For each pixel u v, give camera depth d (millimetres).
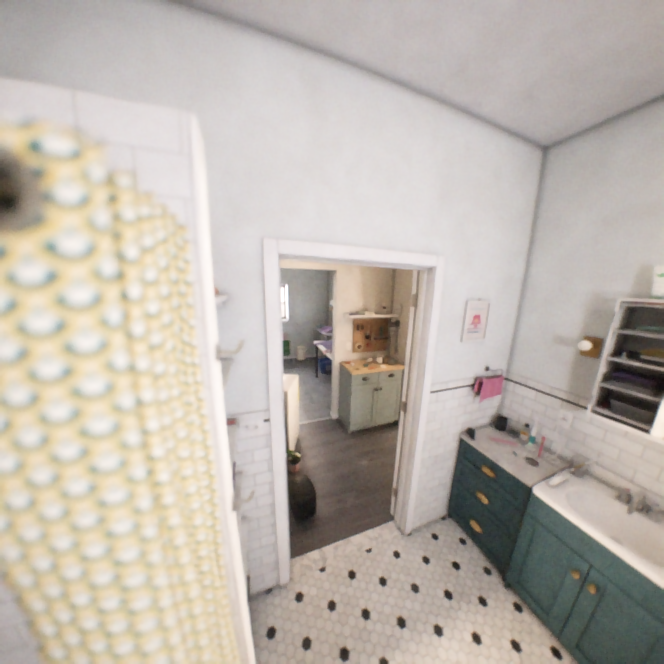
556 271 1414
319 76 896
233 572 602
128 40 679
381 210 1113
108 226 162
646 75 864
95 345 168
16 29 583
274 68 837
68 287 155
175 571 275
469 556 1553
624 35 729
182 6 705
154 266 245
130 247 203
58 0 600
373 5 711
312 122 925
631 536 1030
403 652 1102
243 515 1186
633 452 1118
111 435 181
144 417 231
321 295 6015
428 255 1246
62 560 180
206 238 455
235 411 1062
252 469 1149
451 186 1226
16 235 138
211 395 487
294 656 1080
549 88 981
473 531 1606
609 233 1172
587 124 1176
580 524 998
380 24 769
